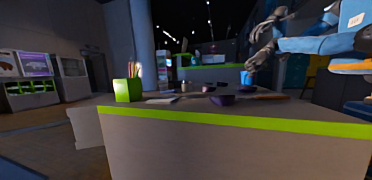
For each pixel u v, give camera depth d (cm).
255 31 61.5
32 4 340.8
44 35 365.4
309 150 23.2
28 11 333.9
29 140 154.8
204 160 31.7
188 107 34.3
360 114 48.9
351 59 47.7
